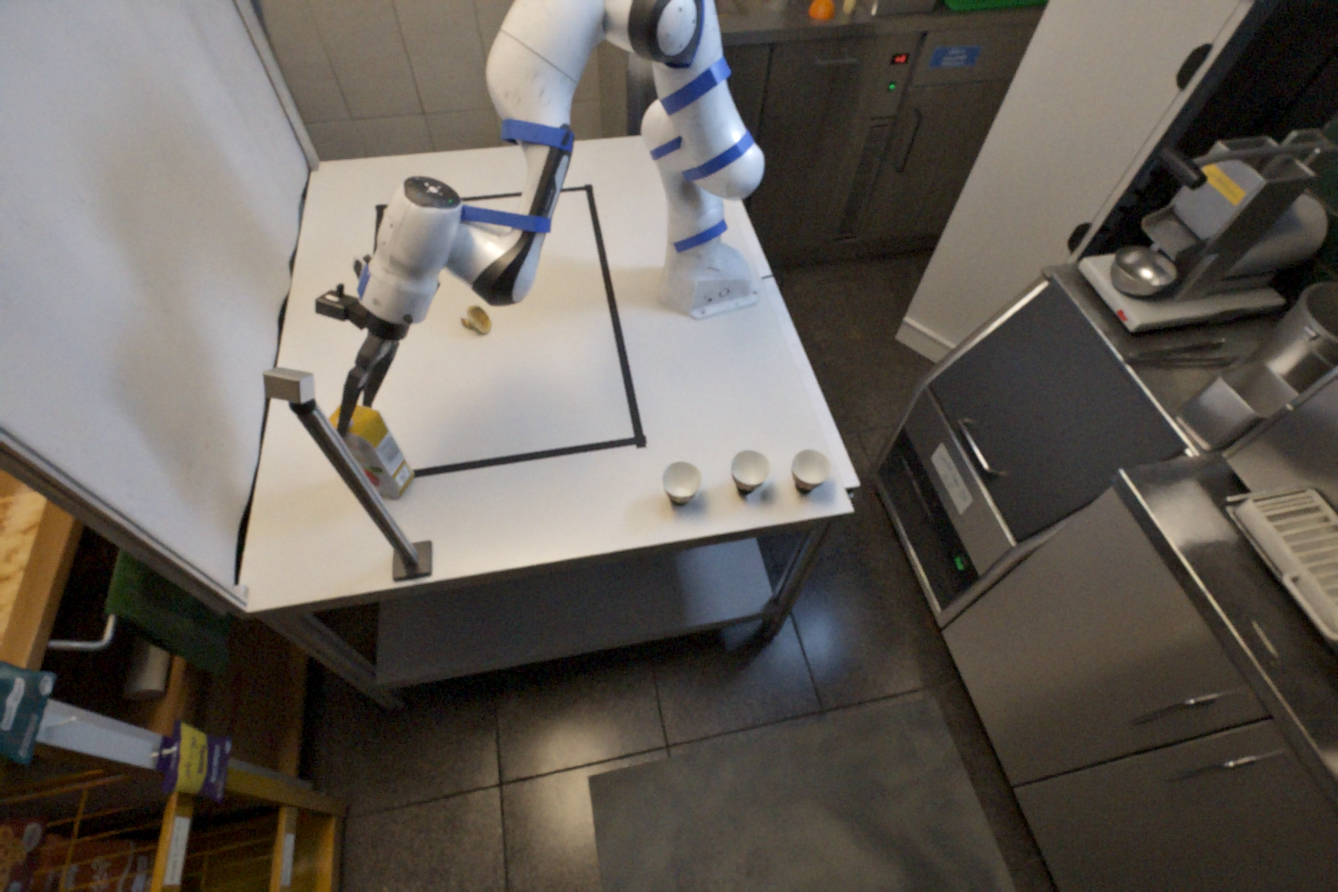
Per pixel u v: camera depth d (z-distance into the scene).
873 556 1.894
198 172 1.120
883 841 1.490
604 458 1.189
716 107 1.037
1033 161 1.712
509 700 1.641
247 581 1.039
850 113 2.042
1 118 0.715
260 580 1.040
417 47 2.207
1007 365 1.405
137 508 0.840
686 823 1.498
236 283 1.189
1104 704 1.151
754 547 1.643
